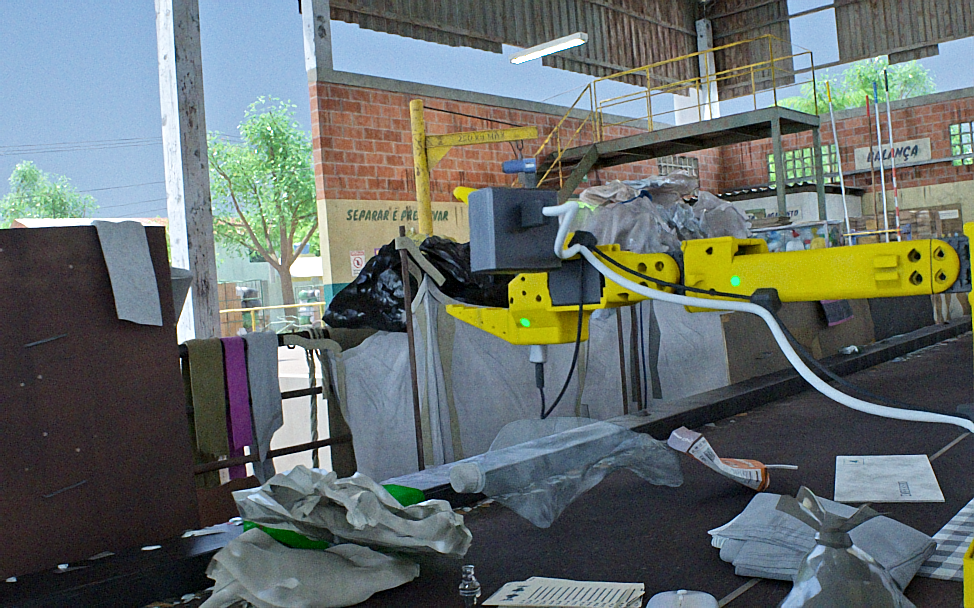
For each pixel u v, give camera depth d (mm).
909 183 16263
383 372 2489
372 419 2490
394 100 12075
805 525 745
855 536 719
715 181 18659
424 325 2350
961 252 359
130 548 832
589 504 1019
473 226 435
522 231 429
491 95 13505
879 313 2498
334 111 11306
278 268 35438
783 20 17993
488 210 421
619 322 2877
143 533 879
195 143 10211
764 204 15597
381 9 12335
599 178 15539
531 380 2611
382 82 11892
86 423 849
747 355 1820
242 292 18053
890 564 672
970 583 359
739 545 764
